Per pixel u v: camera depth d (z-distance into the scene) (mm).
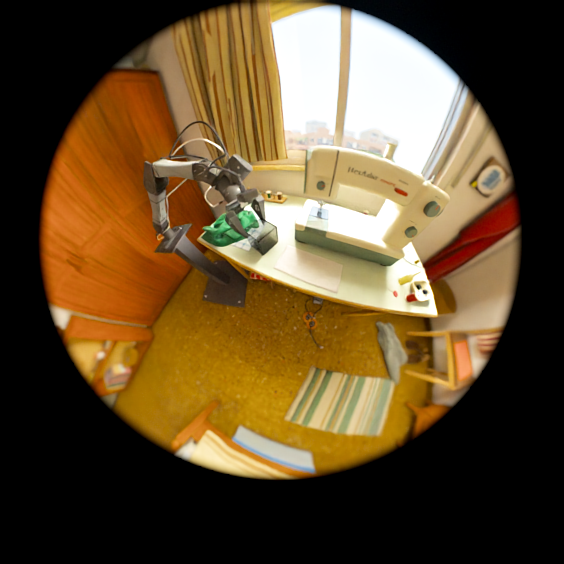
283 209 501
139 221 412
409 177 95
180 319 640
